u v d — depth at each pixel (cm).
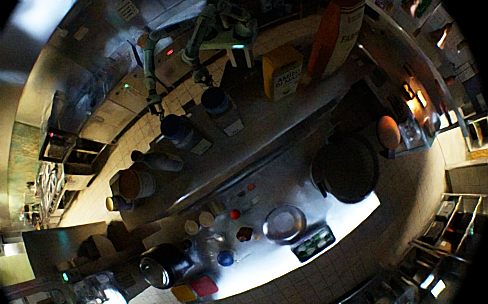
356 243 159.2
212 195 115.7
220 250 112.6
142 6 129.6
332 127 96.3
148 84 96.7
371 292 118.1
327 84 55.3
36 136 147.3
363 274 145.9
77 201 281.7
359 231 160.8
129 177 55.2
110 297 131.3
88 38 116.8
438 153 124.1
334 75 54.9
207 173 61.5
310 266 170.2
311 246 96.7
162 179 65.4
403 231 136.7
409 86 81.5
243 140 60.1
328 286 157.9
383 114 141.7
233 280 107.3
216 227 115.4
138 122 251.8
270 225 105.7
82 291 128.1
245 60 175.7
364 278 143.7
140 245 217.4
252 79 62.2
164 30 89.2
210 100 39.3
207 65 235.5
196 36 71.1
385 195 156.5
